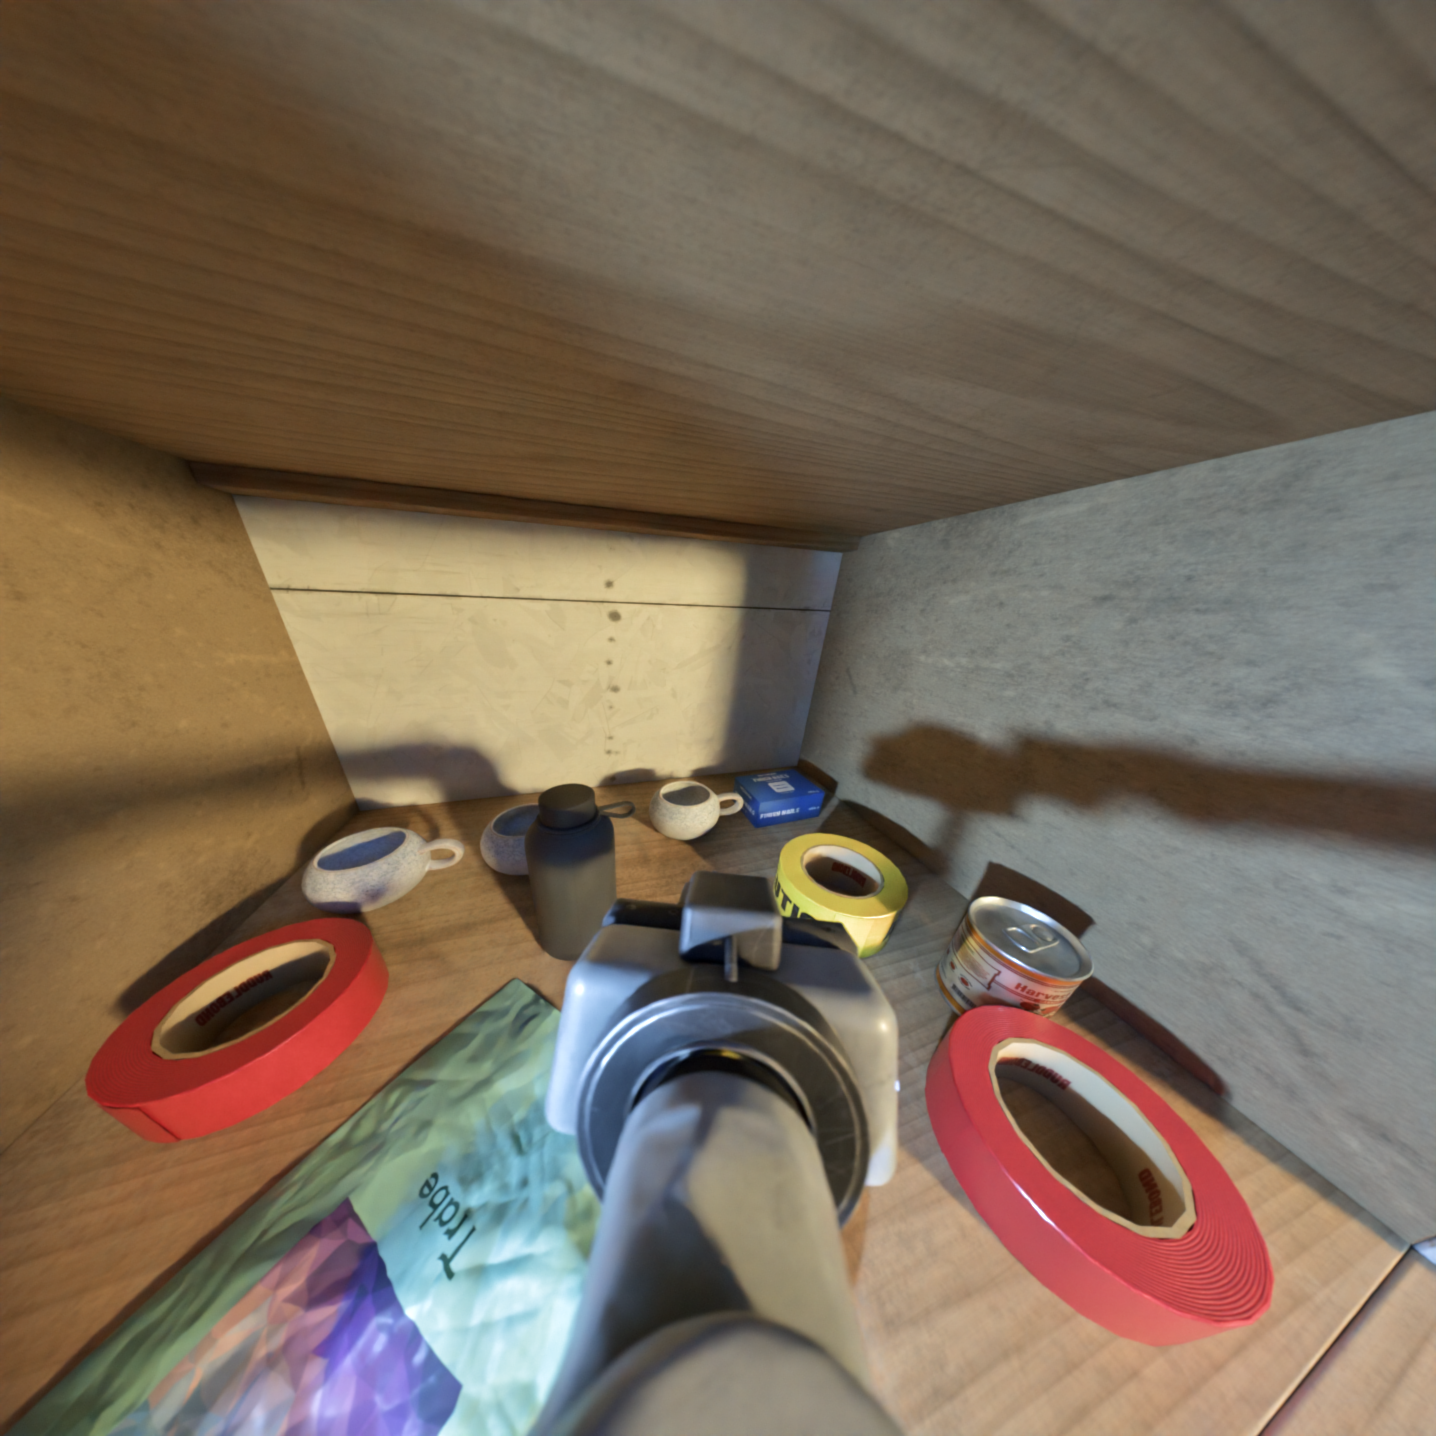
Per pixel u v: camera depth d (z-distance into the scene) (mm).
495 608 480
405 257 119
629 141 87
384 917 365
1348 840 205
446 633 476
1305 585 213
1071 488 305
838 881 427
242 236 114
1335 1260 190
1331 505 204
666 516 458
